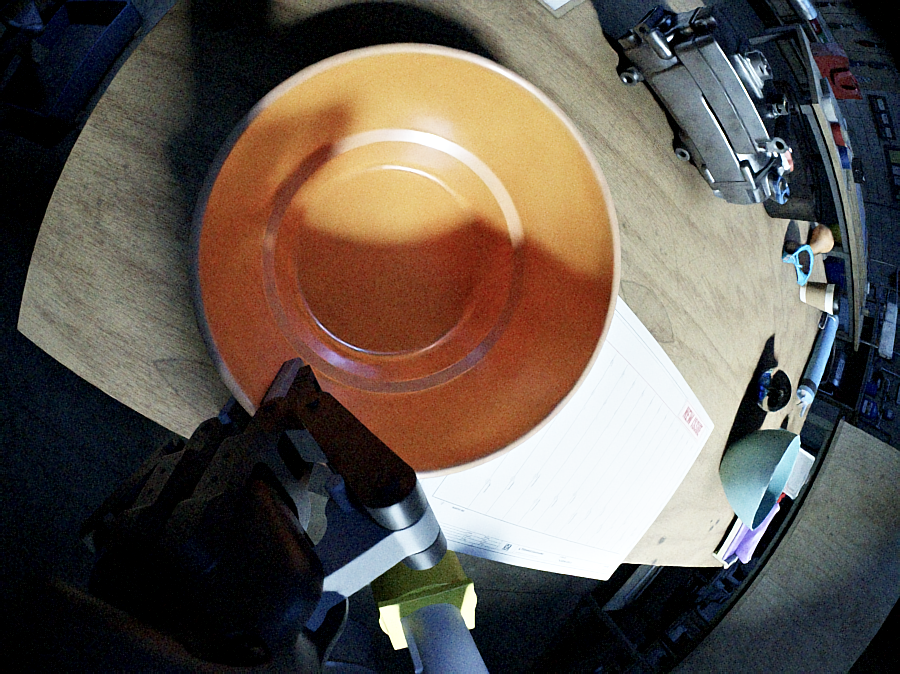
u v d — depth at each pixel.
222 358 0.117
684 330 0.341
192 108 0.162
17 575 0.768
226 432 0.115
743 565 2.276
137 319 0.194
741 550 0.589
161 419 0.219
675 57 0.160
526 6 0.191
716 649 0.967
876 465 0.600
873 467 0.615
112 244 0.172
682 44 0.139
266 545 0.059
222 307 0.127
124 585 0.052
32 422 0.740
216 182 0.099
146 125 0.153
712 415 0.415
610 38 0.217
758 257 0.364
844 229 0.731
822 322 0.517
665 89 0.197
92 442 0.859
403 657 1.625
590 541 0.400
